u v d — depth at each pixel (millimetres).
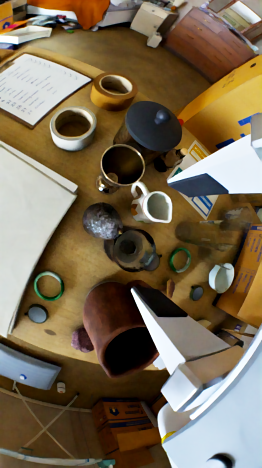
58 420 781
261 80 185
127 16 552
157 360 339
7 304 238
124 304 236
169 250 400
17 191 232
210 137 515
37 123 242
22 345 888
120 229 254
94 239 327
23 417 571
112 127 311
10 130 221
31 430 468
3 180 217
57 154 276
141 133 208
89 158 303
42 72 205
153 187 366
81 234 316
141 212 283
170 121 221
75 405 1092
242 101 291
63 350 317
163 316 65
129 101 284
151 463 459
